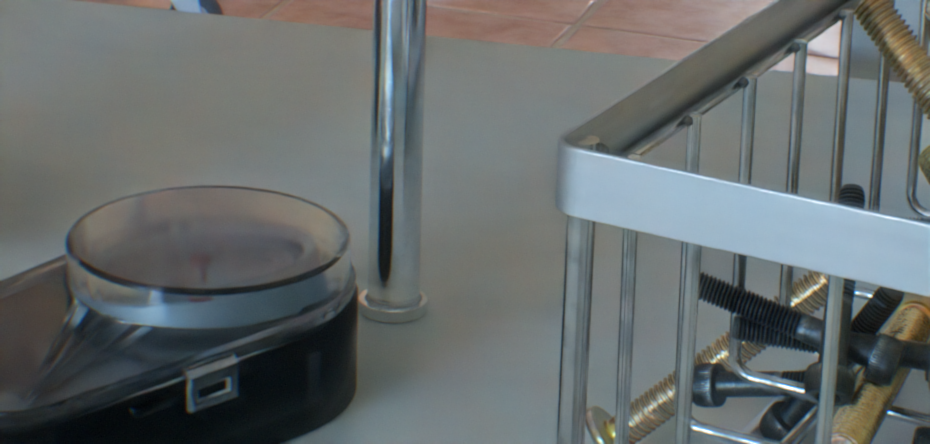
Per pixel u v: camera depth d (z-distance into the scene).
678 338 0.437
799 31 0.474
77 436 0.489
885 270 0.366
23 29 0.780
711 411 0.557
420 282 0.615
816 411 0.454
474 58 0.777
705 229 0.377
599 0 3.817
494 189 0.675
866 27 0.491
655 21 3.725
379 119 0.577
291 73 0.755
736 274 0.456
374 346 0.579
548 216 0.659
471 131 0.716
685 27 3.706
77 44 0.769
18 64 0.749
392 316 0.590
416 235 0.588
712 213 0.376
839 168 0.495
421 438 0.537
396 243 0.586
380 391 0.557
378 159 0.580
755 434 0.473
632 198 0.381
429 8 3.725
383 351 0.577
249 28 0.793
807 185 0.690
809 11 0.477
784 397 0.485
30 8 0.800
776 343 0.447
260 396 0.522
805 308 0.513
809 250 0.371
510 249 0.637
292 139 0.702
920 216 0.543
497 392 0.560
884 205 0.680
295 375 0.528
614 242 0.645
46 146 0.687
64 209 0.646
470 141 0.709
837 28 3.742
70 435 0.487
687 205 0.377
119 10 0.803
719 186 0.374
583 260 0.395
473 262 0.628
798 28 0.473
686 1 3.829
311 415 0.534
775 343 0.448
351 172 0.681
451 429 0.542
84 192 0.657
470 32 3.628
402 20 0.567
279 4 3.712
